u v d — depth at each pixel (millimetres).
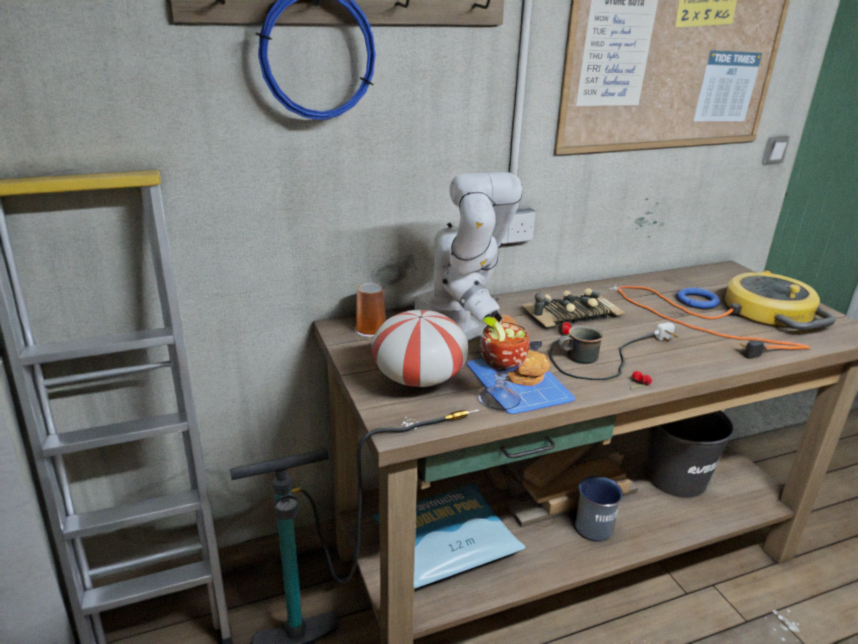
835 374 1899
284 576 1820
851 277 3011
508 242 1941
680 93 1962
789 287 1964
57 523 1612
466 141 1791
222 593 1835
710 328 1875
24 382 1491
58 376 1667
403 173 1765
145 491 1901
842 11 2344
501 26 1689
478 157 1825
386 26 1587
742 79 2020
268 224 1692
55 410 1702
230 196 1628
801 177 2624
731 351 1759
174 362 1661
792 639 1976
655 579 2160
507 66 1741
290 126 1607
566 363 1680
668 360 1708
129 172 1490
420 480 1501
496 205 1559
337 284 1837
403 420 1444
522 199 1934
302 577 2129
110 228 1560
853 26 2390
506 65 1739
